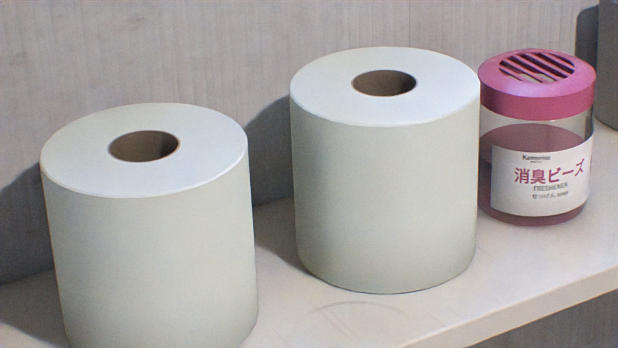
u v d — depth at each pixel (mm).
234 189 719
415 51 839
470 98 775
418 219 781
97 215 695
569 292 813
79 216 701
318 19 871
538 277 815
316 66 823
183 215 698
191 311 727
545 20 972
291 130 808
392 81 817
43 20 774
